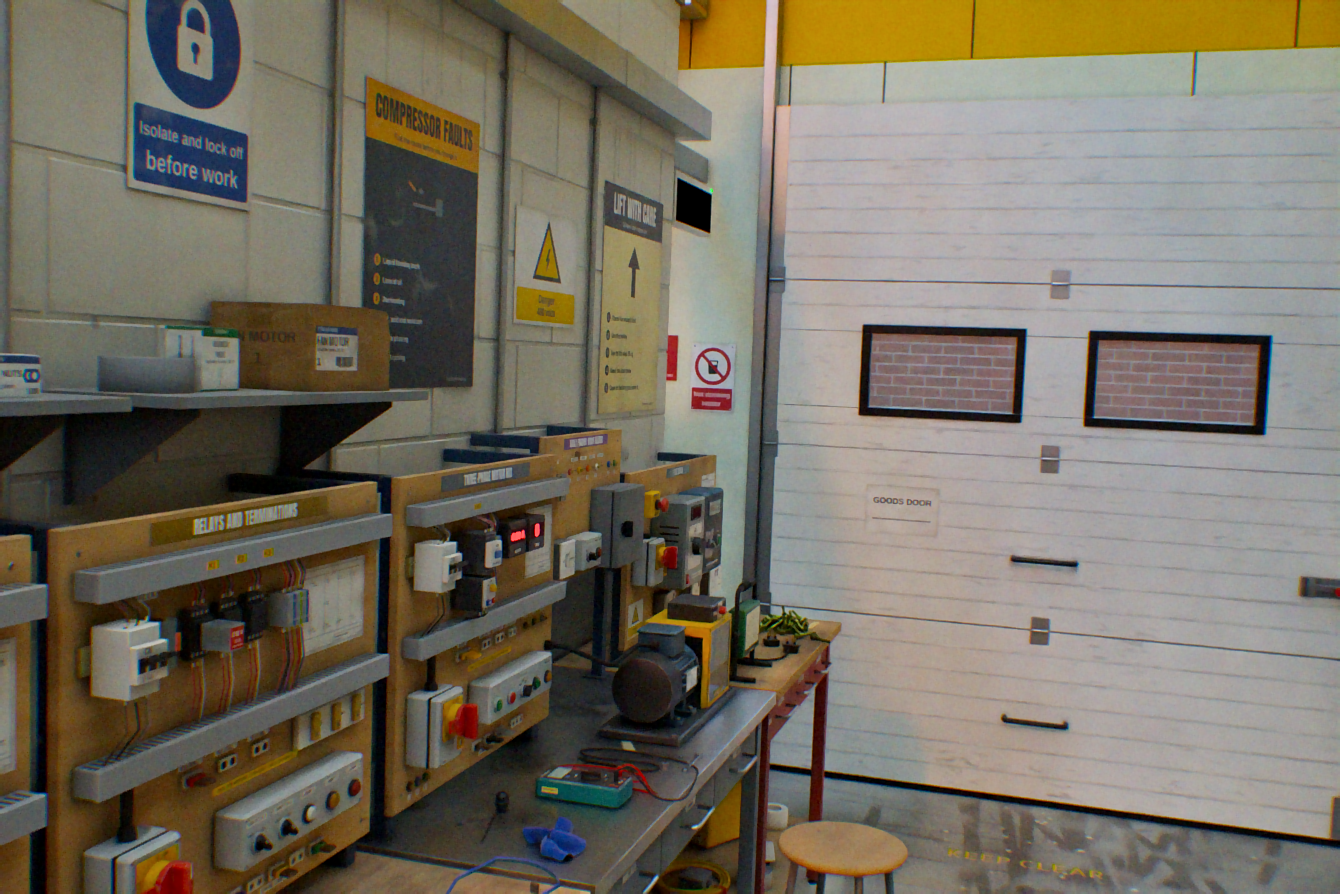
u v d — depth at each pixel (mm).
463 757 2490
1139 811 5068
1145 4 4958
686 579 3726
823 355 5354
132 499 1951
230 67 2109
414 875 2110
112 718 1553
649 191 4193
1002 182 5094
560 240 3489
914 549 5282
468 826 2337
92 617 1512
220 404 1746
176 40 1981
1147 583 5012
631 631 3614
